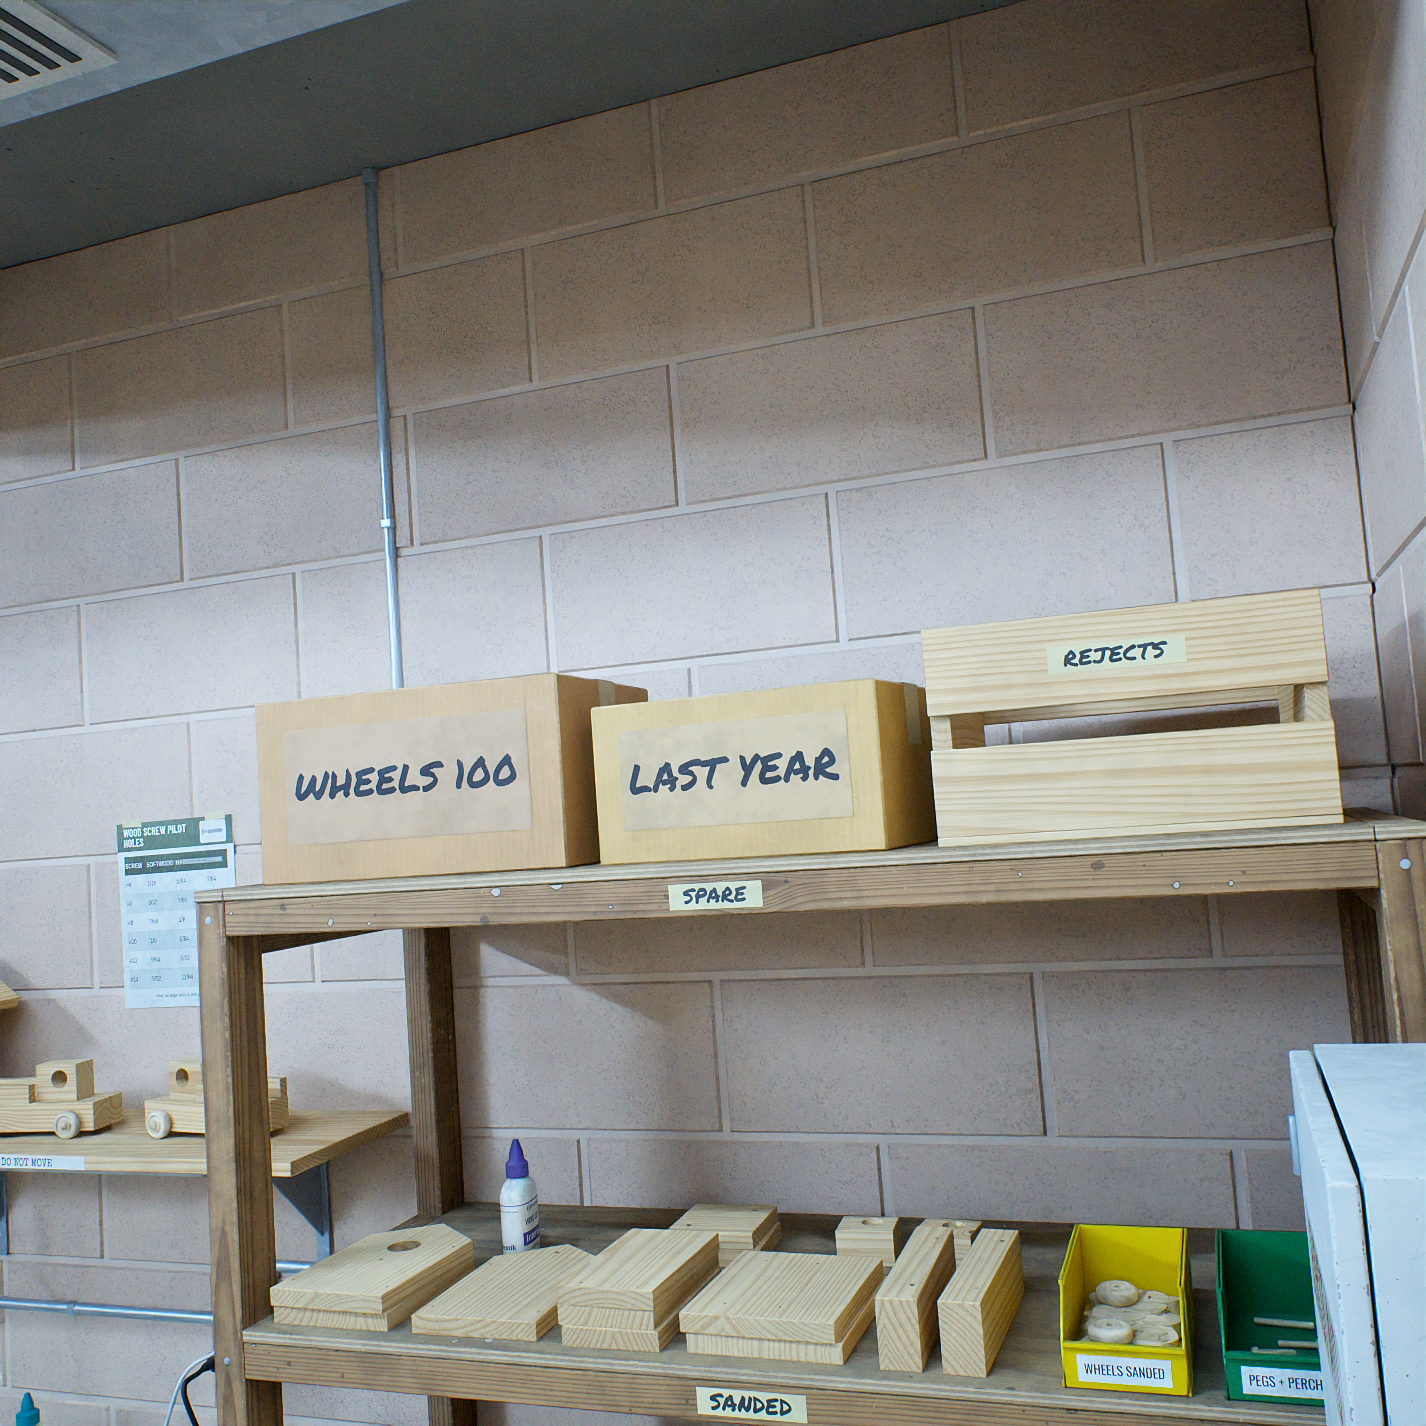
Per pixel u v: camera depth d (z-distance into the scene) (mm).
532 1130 1834
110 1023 2082
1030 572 1638
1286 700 1326
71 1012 2109
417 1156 1816
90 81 1297
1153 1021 1567
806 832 1277
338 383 1992
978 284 1675
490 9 1615
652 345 1823
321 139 1889
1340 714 1514
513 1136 1844
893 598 1694
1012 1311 1312
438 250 1944
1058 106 1652
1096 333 1624
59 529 2162
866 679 1260
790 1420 1224
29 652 2171
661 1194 1763
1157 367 1598
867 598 1705
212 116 1809
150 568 2096
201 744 2047
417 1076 1821
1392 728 1454
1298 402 1544
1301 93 1558
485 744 1409
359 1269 1483
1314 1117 836
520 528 1879
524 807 1392
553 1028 1826
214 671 2045
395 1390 1364
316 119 1836
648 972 1785
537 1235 1609
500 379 1900
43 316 2194
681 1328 1289
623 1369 1281
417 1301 1450
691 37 1704
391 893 1393
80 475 2157
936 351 1690
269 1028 1982
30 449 2190
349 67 1716
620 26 1669
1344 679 1514
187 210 2073
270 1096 1818
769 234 1773
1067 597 1622
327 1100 1943
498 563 1888
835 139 1747
